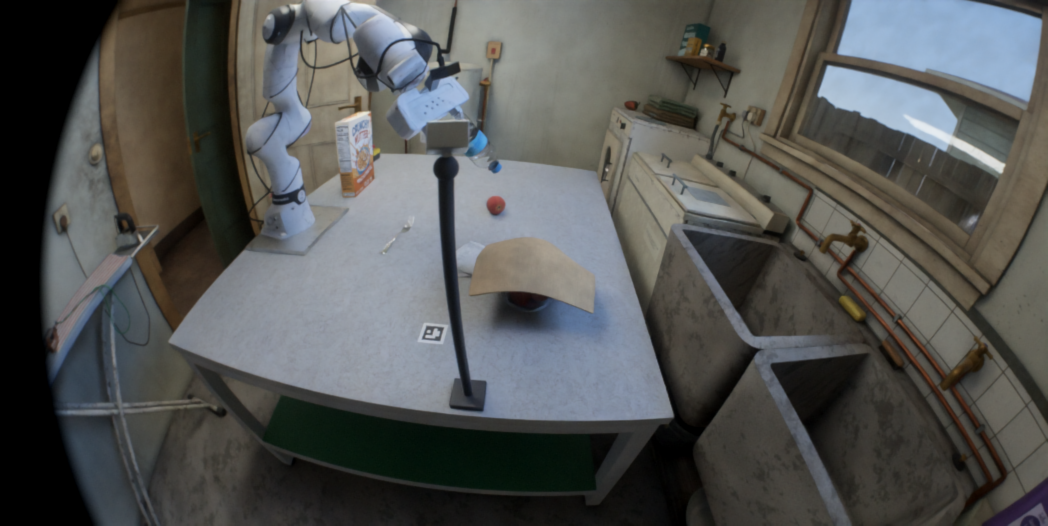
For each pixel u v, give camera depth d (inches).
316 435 27.09
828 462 28.28
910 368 24.33
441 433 34.41
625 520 38.66
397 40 13.97
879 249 29.65
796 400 28.00
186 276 38.20
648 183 54.13
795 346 24.55
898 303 26.84
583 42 68.34
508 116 77.73
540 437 37.96
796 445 16.59
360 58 15.47
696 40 59.93
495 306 27.99
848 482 24.88
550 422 20.78
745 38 53.06
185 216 45.87
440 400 19.35
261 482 22.71
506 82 71.64
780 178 47.37
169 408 13.70
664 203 47.11
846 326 30.04
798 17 37.51
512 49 66.22
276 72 15.86
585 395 22.86
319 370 17.36
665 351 38.04
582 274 28.21
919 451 18.33
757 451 20.15
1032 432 8.93
